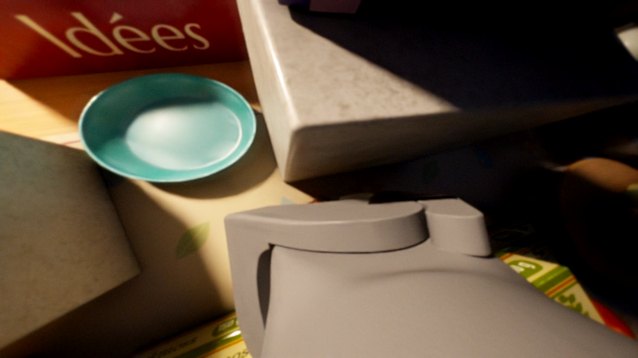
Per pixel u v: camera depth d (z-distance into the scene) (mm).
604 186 219
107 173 169
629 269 195
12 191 105
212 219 175
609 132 230
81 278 114
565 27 73
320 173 159
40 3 125
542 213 218
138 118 181
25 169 116
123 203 165
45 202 117
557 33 70
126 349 143
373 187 213
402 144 84
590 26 72
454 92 53
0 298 83
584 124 250
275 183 194
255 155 197
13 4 122
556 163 277
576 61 68
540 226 220
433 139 86
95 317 144
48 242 108
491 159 256
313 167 109
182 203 174
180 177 163
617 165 232
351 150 76
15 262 92
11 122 165
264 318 65
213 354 115
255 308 67
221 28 175
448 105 51
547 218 214
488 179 247
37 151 127
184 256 164
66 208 126
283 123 53
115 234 150
